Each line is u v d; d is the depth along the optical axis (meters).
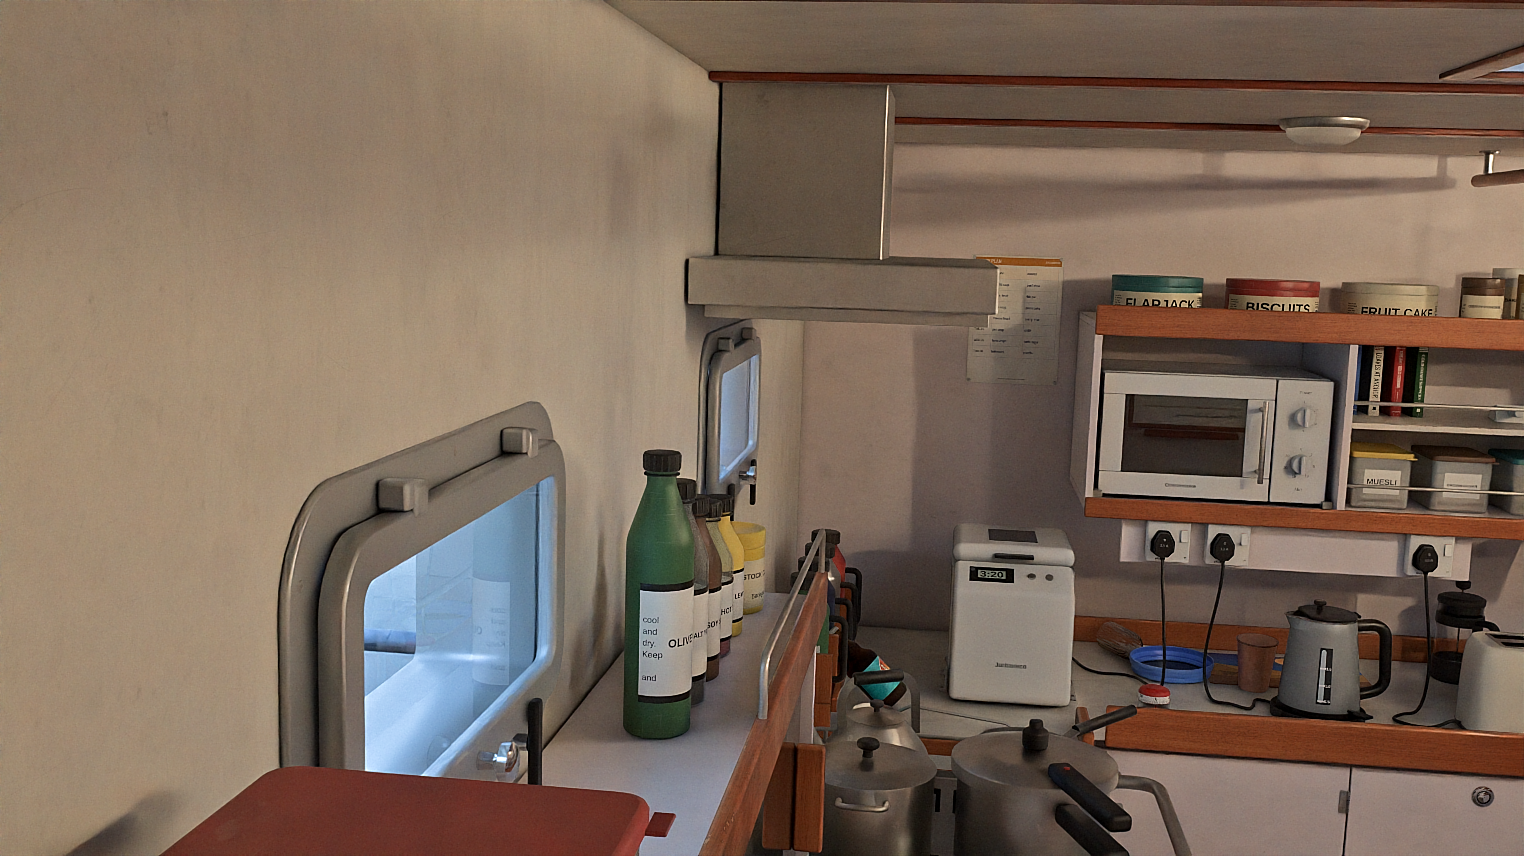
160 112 0.639
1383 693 3.138
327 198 0.814
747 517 2.637
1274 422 3.029
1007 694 2.956
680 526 1.321
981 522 3.496
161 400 0.651
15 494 0.551
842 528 3.544
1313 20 1.398
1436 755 2.790
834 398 3.505
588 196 1.391
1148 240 3.360
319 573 0.812
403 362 0.939
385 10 0.882
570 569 1.390
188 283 0.670
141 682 0.646
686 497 1.405
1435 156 3.252
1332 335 2.935
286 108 0.759
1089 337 3.121
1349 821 2.850
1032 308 3.413
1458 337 2.903
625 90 1.523
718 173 2.138
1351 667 2.888
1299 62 1.718
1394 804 2.833
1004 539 3.097
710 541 1.504
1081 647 3.429
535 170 1.212
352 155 0.845
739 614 1.680
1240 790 2.871
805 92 2.087
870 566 3.546
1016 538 3.111
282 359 0.768
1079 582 3.482
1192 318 2.968
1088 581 3.479
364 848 0.580
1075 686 3.126
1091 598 3.484
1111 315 2.989
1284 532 3.049
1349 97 2.094
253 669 0.752
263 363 0.747
